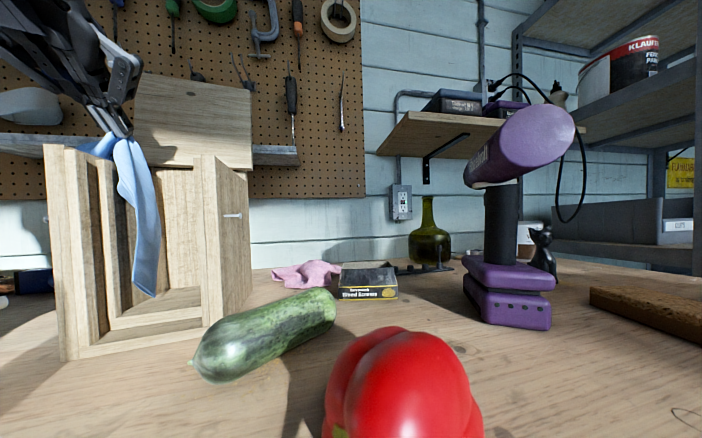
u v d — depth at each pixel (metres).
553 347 0.189
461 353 0.185
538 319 0.212
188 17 0.516
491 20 0.744
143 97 0.315
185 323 0.238
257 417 0.130
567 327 0.221
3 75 0.443
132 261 0.262
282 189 0.575
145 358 0.193
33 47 0.175
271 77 0.562
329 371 0.168
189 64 0.471
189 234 0.340
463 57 0.722
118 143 0.243
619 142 0.852
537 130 0.179
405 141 0.546
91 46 0.184
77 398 0.149
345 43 0.604
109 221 0.224
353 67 0.611
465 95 0.465
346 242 0.646
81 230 0.195
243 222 0.339
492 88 0.682
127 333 0.220
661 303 0.213
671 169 0.984
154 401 0.144
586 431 0.114
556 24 0.725
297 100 0.578
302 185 0.587
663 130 0.742
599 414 0.124
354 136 0.617
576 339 0.200
